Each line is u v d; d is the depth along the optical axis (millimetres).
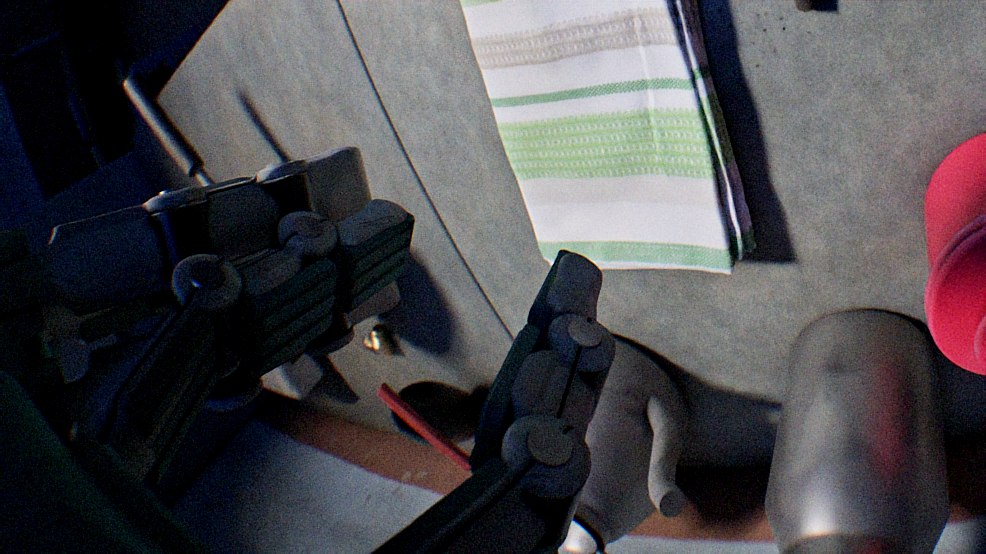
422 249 420
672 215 324
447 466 504
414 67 362
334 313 100
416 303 449
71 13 1915
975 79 286
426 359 478
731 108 318
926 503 220
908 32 286
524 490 59
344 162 123
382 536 402
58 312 56
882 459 233
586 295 112
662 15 284
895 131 302
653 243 327
